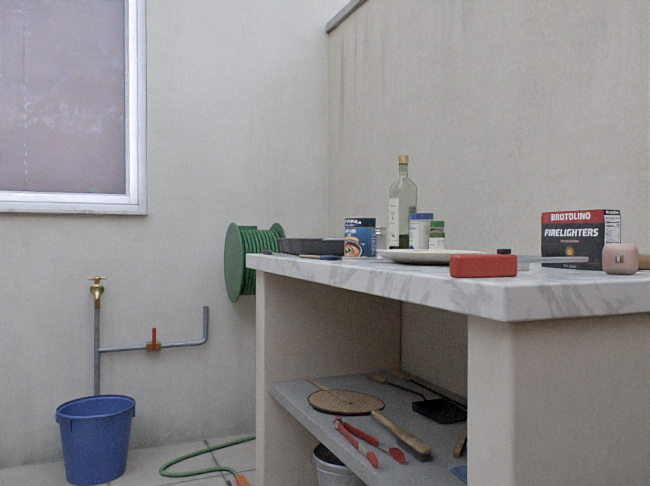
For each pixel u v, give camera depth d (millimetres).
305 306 1896
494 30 1564
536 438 750
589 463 788
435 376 1841
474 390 805
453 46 1743
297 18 2617
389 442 1314
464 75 1691
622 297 781
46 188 2261
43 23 2249
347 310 1958
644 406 830
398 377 1901
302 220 2641
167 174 2395
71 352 2259
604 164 1226
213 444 2414
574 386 775
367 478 1171
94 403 2229
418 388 1782
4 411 2170
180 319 2425
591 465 789
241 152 2521
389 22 2125
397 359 2041
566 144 1324
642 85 1141
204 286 2464
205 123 2456
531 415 746
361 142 2353
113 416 2012
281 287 1861
